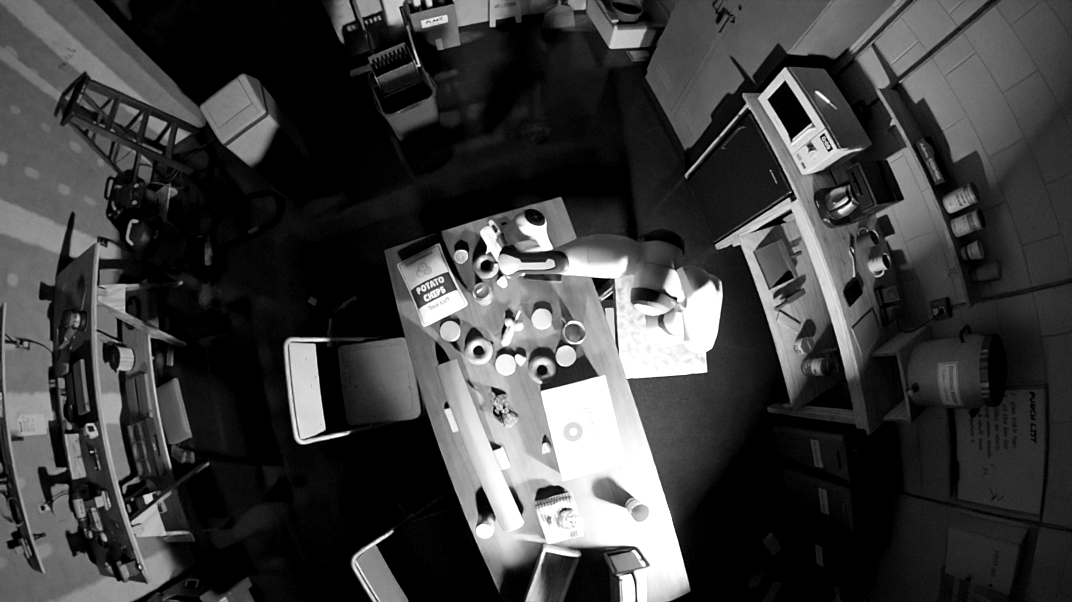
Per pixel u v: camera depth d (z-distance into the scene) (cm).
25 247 73.5
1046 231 50.2
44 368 82.4
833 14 92.0
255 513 168.9
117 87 122.6
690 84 197.9
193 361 181.9
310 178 211.7
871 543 152.8
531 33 247.7
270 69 227.2
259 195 206.7
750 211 176.8
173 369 178.6
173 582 122.5
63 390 89.4
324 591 164.0
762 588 184.4
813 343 178.1
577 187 223.9
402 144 220.7
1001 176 65.3
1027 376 64.3
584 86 240.2
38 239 84.2
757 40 132.0
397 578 171.9
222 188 205.2
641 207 225.0
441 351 127.7
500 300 132.7
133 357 147.2
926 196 106.3
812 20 97.9
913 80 90.1
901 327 129.8
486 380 127.2
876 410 120.8
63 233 106.4
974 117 68.7
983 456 84.9
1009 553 51.7
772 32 121.1
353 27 206.1
